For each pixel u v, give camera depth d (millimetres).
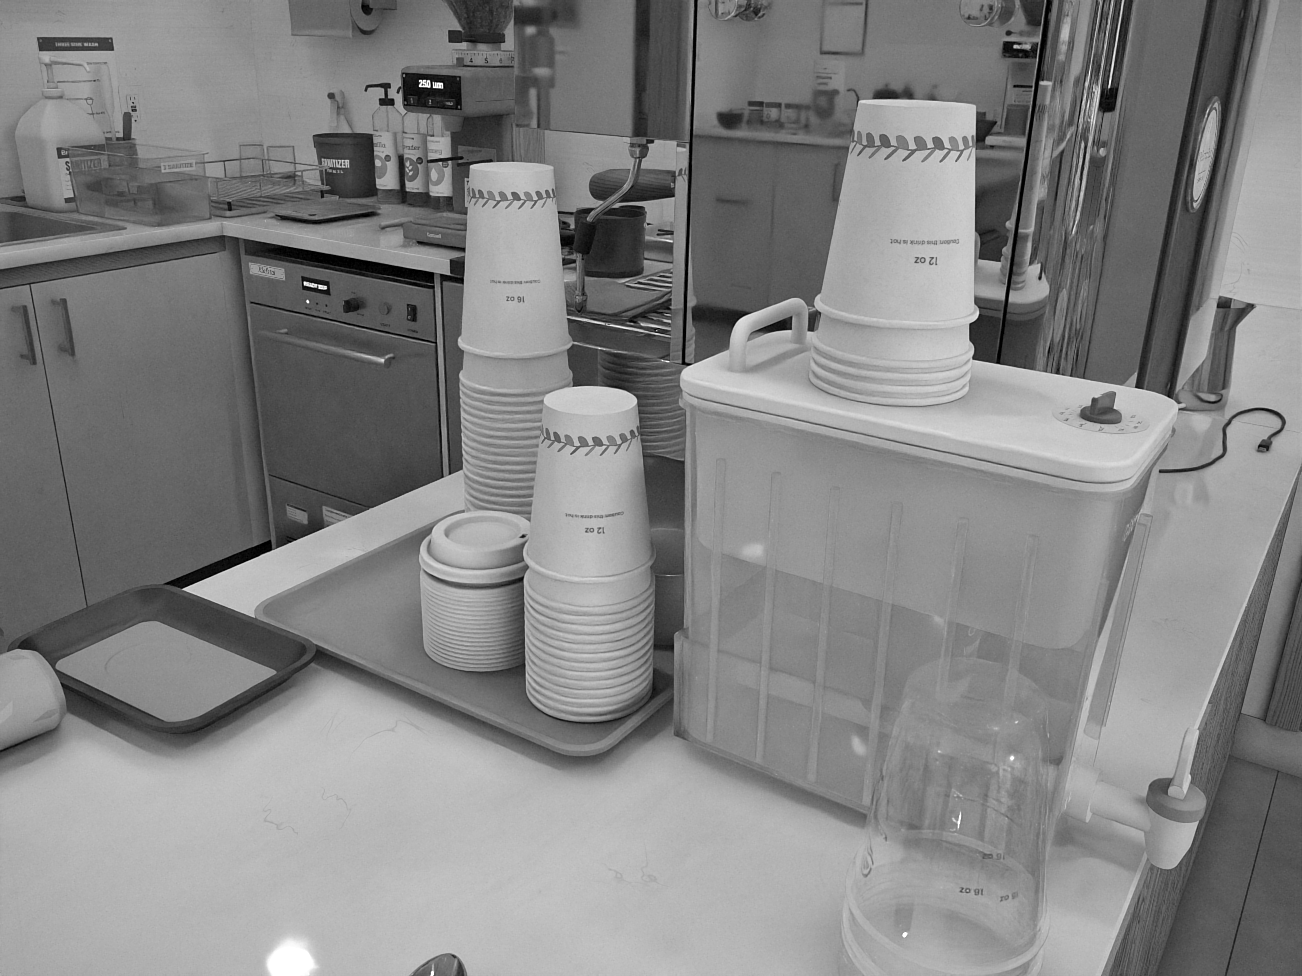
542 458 741
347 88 3149
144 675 823
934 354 613
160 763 734
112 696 798
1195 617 953
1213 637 922
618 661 769
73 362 2418
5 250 2254
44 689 736
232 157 3326
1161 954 1804
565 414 719
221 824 681
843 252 615
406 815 692
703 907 627
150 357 2567
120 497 2582
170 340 2600
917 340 609
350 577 961
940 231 593
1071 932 616
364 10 2958
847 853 670
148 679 818
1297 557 2180
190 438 2702
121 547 2613
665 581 855
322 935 601
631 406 732
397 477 2584
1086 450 560
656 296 1166
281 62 3259
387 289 2423
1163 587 1003
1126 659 886
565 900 629
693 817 697
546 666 775
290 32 3205
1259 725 2309
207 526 2799
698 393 655
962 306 613
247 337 2776
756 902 631
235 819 685
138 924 605
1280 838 2119
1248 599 992
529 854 663
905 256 595
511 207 840
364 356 2446
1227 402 1498
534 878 644
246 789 712
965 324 614
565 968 584
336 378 2598
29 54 2791
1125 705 825
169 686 811
